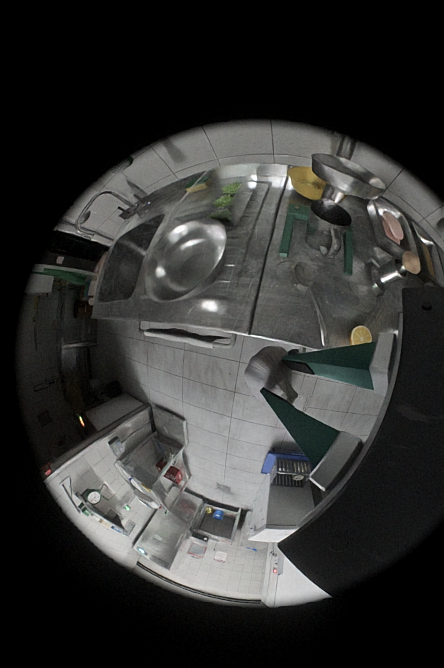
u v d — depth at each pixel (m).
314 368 0.101
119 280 0.417
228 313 0.284
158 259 0.219
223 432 1.408
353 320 0.256
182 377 1.333
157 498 0.745
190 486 1.844
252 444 1.401
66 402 0.852
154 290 0.228
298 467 1.136
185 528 0.951
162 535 0.596
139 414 1.246
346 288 0.243
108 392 1.270
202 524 1.429
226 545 1.025
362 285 0.235
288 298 0.264
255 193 0.203
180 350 1.276
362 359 0.063
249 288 0.270
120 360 1.434
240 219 0.235
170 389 1.383
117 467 0.702
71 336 0.992
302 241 0.231
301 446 0.060
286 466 1.114
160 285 0.249
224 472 1.575
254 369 0.130
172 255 0.242
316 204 0.130
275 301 0.268
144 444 1.221
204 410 1.377
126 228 0.237
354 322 0.256
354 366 0.065
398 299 0.223
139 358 1.368
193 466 1.639
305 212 0.192
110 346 1.426
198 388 1.332
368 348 0.063
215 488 1.728
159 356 1.321
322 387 1.198
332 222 0.168
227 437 1.417
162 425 1.426
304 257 0.240
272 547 0.949
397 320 0.236
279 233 0.232
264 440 1.372
